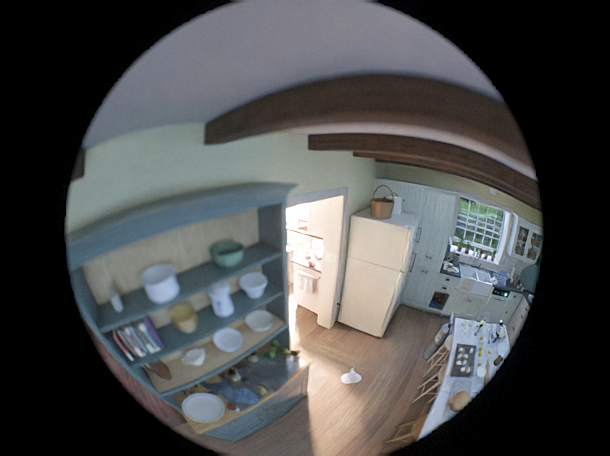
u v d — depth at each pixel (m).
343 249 2.337
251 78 0.365
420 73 0.225
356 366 1.983
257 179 1.155
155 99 0.287
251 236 1.180
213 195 0.672
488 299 1.820
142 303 0.536
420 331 2.387
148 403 0.632
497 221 2.125
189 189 0.821
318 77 0.380
